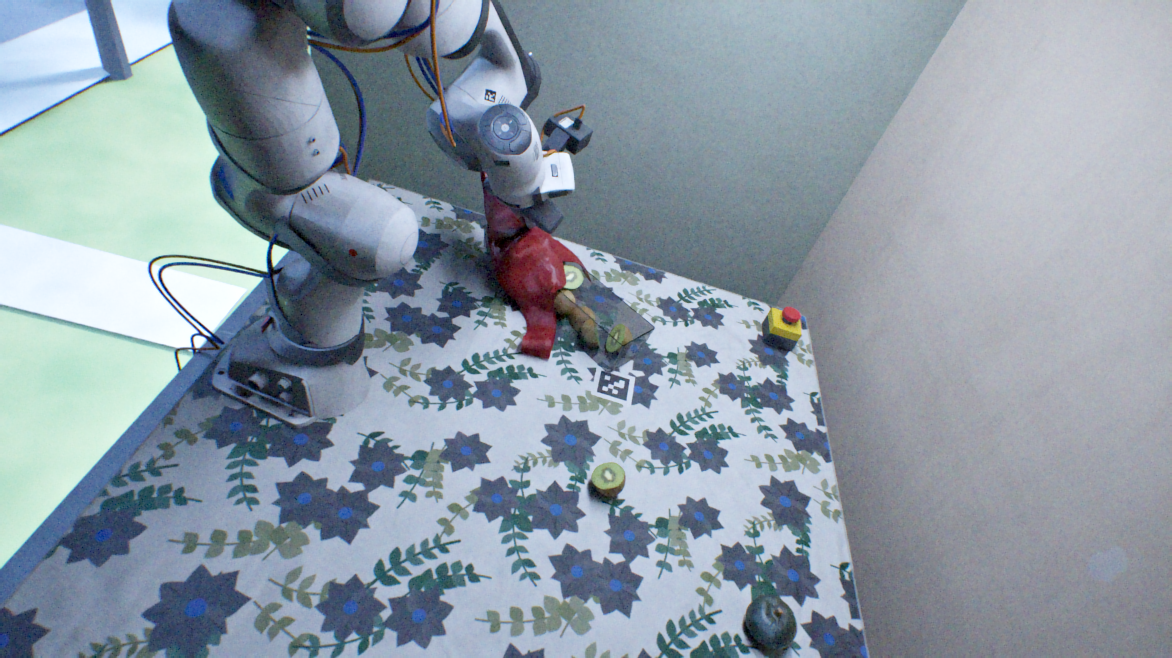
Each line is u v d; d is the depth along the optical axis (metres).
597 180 1.694
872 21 1.378
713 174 1.652
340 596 0.785
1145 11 0.885
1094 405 0.801
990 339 1.008
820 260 1.698
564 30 1.447
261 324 0.946
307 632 0.746
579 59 1.487
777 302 1.914
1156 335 0.747
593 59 1.484
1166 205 0.778
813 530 1.065
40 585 0.706
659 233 1.788
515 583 0.858
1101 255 0.849
